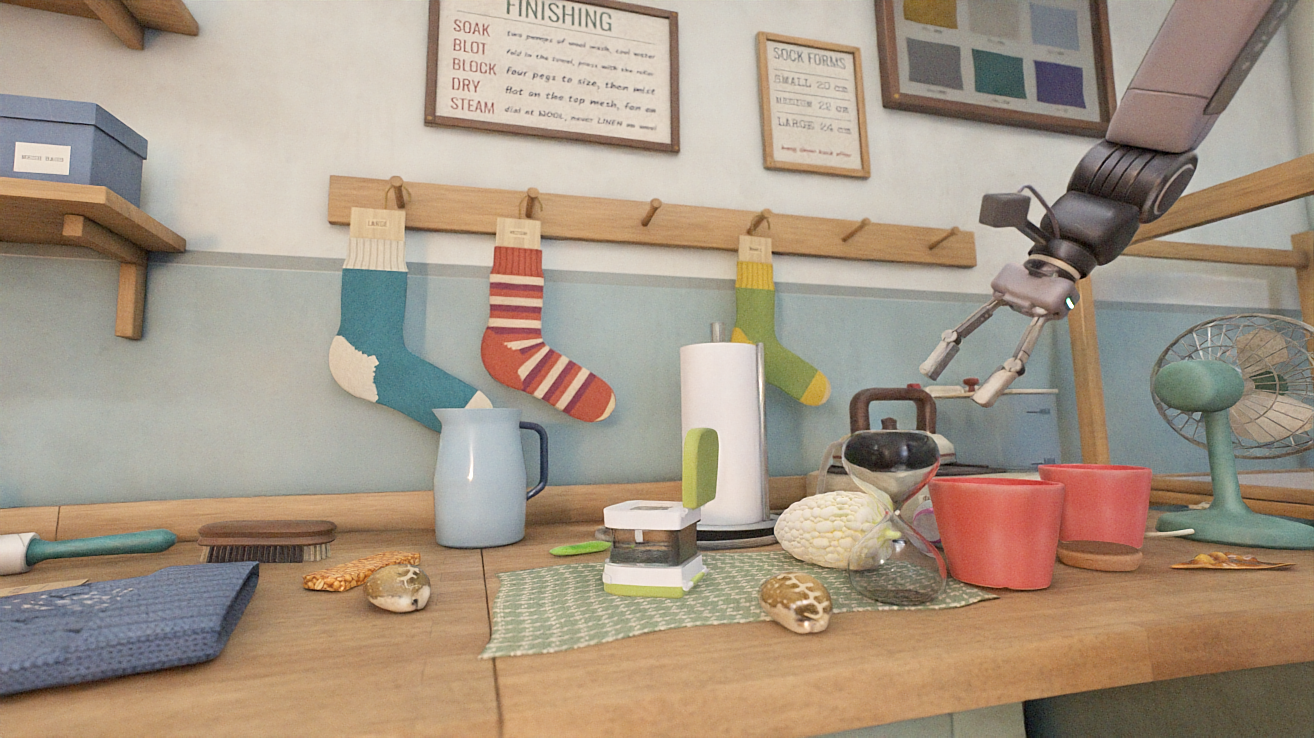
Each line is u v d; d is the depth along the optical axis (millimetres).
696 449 517
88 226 738
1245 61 406
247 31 943
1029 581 516
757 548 726
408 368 882
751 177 1151
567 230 1023
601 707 320
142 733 300
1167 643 427
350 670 369
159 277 871
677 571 515
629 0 1128
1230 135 1533
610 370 1033
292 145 940
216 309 885
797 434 1113
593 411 947
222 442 867
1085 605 476
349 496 881
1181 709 917
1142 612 459
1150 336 1382
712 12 1173
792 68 1198
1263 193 951
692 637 419
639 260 1071
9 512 777
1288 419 736
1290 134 1592
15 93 855
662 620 454
